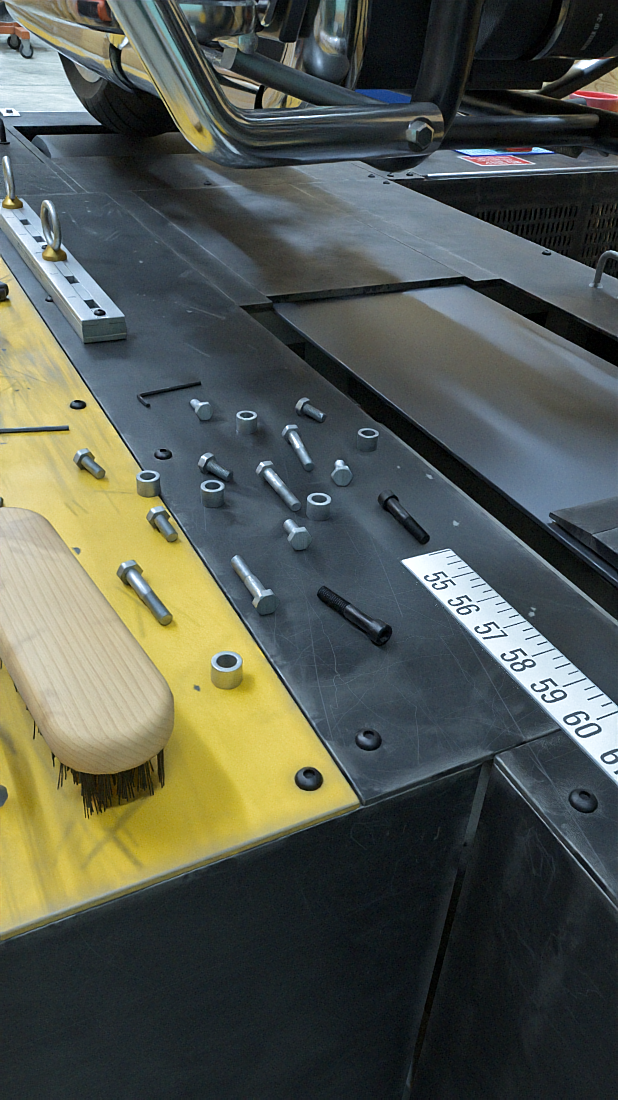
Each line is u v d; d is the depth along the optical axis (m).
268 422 0.681
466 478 1.358
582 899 0.370
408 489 0.607
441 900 0.466
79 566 0.423
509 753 0.409
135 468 0.609
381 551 0.542
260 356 0.790
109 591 0.493
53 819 0.364
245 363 0.775
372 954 0.463
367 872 0.416
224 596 0.496
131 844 0.356
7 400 0.686
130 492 0.582
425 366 0.816
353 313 0.925
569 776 0.400
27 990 0.346
